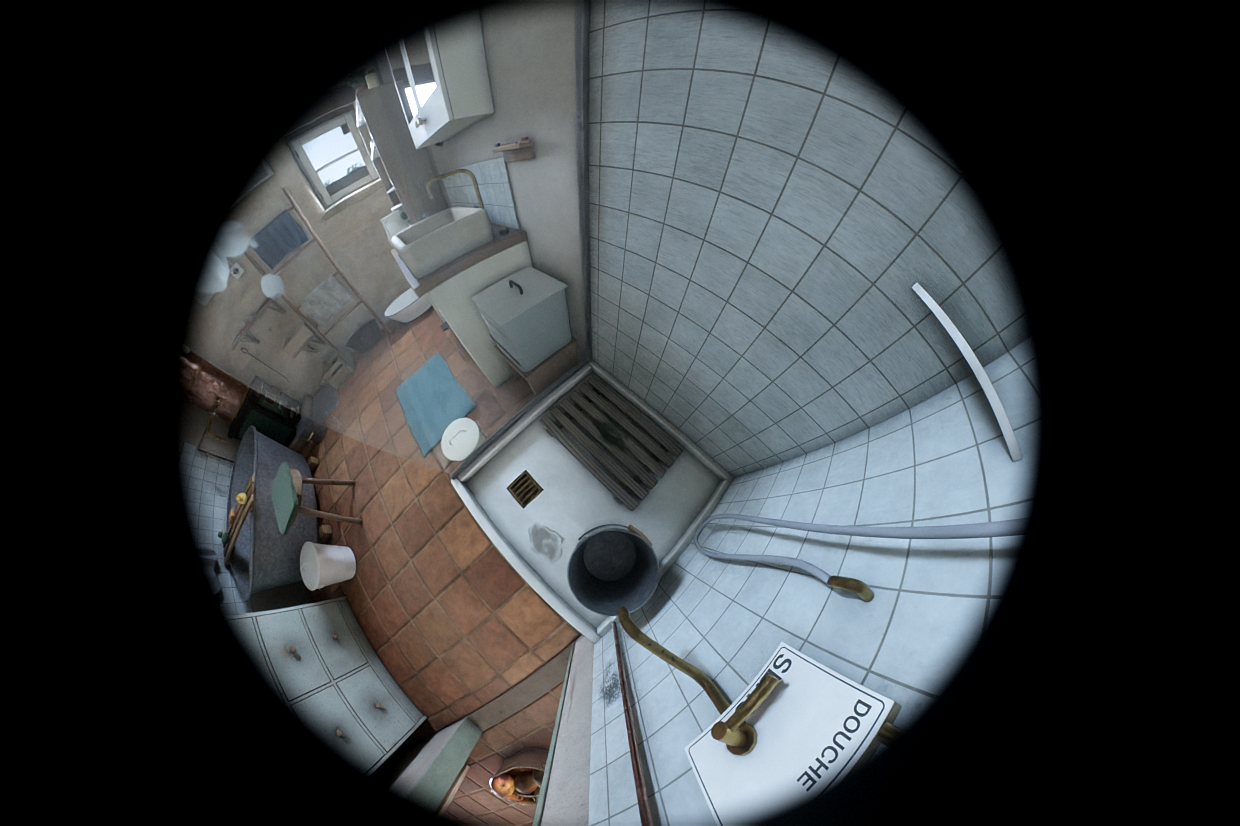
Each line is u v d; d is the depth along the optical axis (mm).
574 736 199
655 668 294
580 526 783
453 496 925
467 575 772
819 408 368
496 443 854
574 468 878
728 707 119
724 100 103
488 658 598
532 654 638
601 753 134
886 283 142
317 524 640
